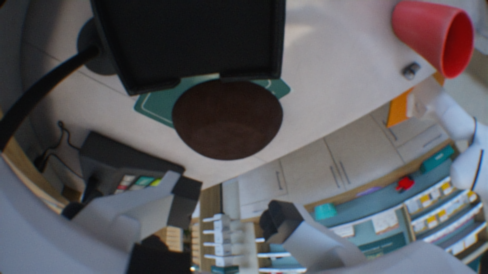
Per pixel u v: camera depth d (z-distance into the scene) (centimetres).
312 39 14.9
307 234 5.1
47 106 15.7
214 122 18.9
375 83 19.9
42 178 13.4
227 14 6.1
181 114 20.2
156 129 25.9
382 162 92.4
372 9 9.9
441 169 71.7
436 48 5.9
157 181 35.6
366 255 85.6
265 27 6.9
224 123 19.1
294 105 23.9
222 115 18.7
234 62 8.7
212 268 139.6
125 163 26.4
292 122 27.2
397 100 37.2
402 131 87.8
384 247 78.8
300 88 21.2
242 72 9.3
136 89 9.0
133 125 24.4
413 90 32.4
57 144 25.5
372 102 23.5
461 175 15.1
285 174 150.6
